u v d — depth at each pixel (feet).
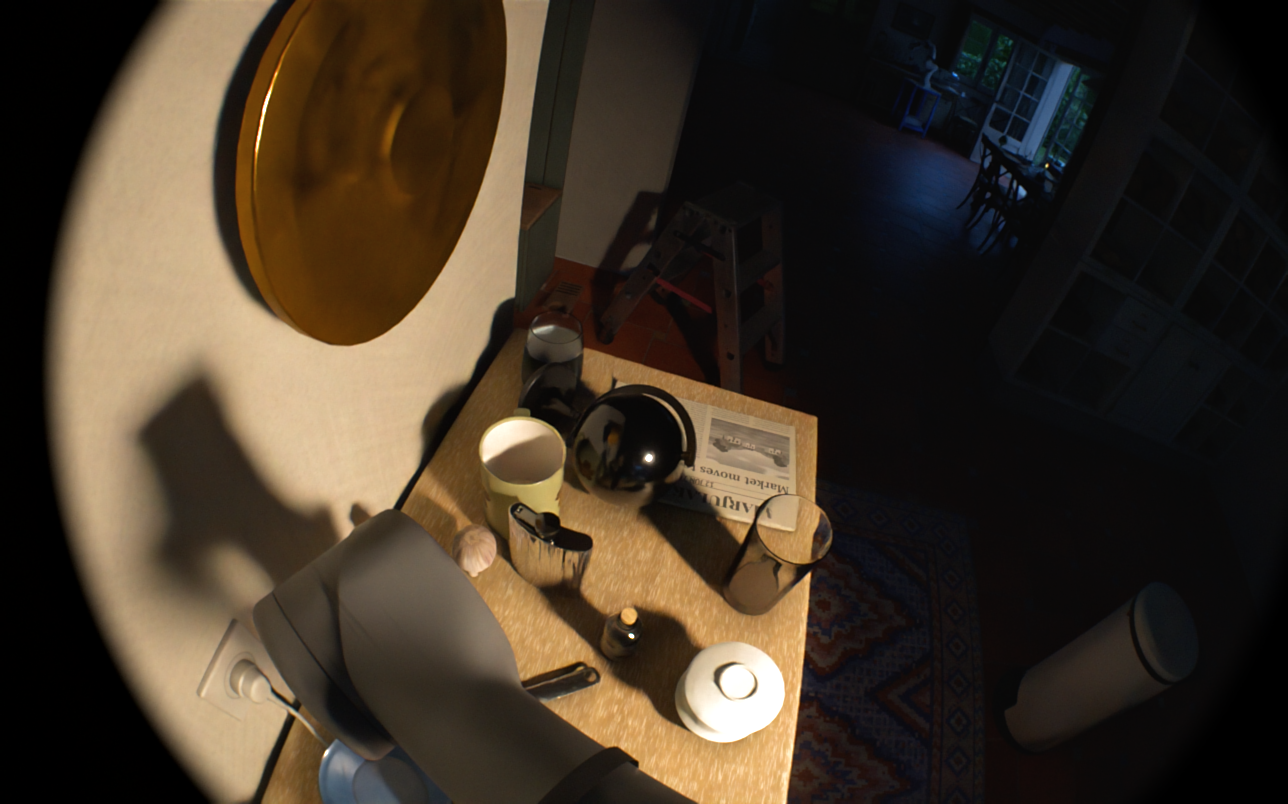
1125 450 9.326
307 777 1.180
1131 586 6.692
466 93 1.249
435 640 0.431
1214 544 7.854
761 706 1.576
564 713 1.665
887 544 6.570
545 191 8.035
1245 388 7.521
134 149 0.538
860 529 6.668
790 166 15.670
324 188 0.856
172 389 0.799
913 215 15.408
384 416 1.874
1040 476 8.192
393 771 1.310
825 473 7.267
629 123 7.459
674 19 6.403
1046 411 9.170
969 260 14.098
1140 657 3.400
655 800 0.315
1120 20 10.640
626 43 6.710
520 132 2.314
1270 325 6.648
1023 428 9.055
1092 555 7.066
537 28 2.019
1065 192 7.754
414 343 1.978
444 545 2.024
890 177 17.650
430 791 1.296
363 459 1.775
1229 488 8.317
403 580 0.468
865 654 5.385
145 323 0.687
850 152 18.606
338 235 0.954
